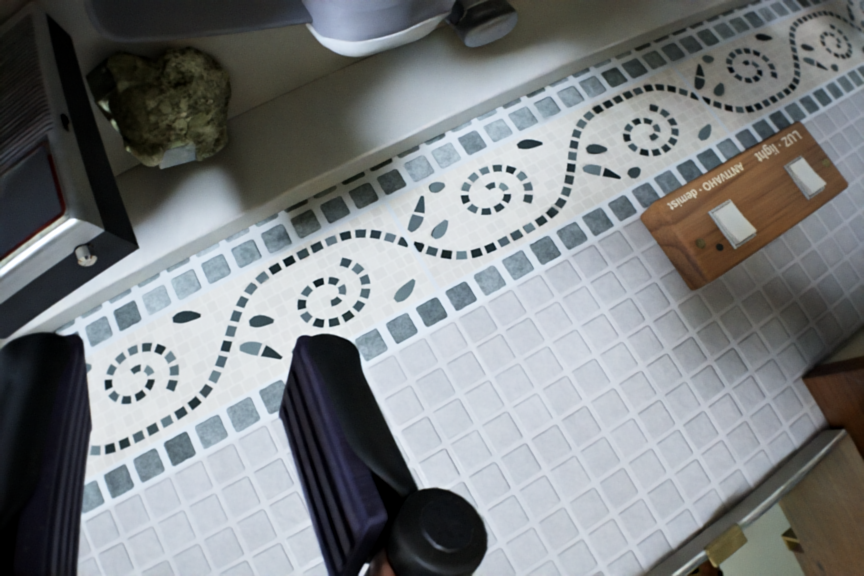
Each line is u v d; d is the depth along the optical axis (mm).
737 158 286
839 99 334
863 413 234
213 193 278
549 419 263
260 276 283
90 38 197
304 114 294
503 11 249
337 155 286
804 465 241
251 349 271
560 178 305
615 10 325
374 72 304
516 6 323
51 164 139
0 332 157
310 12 199
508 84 303
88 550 237
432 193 300
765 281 288
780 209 276
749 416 265
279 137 289
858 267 293
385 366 269
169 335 272
